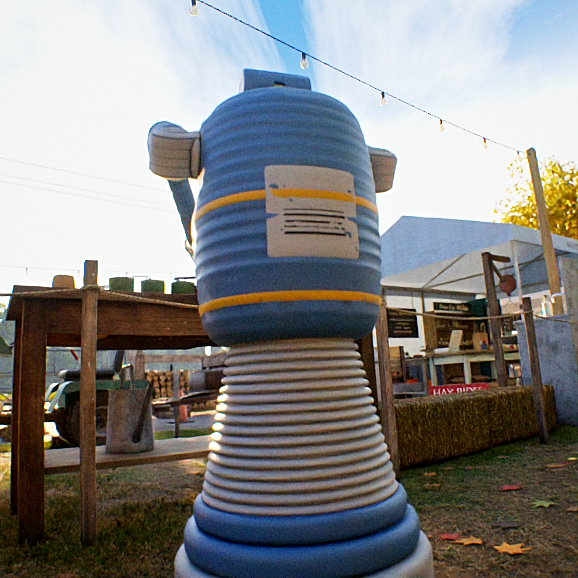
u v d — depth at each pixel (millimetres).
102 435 3683
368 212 1140
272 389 1019
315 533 889
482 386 4767
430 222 7097
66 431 4213
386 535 931
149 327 1856
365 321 1108
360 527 915
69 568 1263
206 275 1097
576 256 9661
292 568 854
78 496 2177
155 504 2018
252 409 1016
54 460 1729
